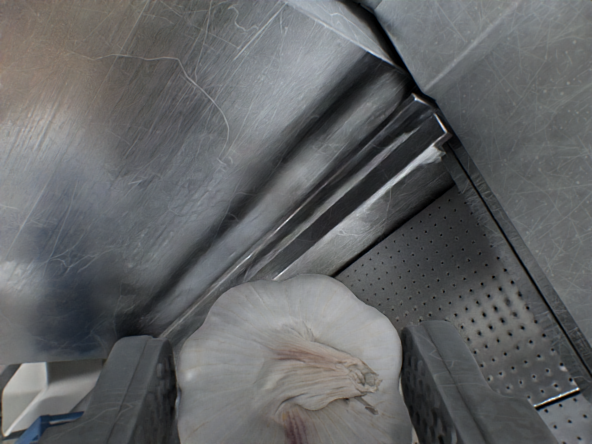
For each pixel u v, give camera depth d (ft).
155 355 0.317
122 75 1.177
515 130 1.227
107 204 1.554
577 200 1.103
